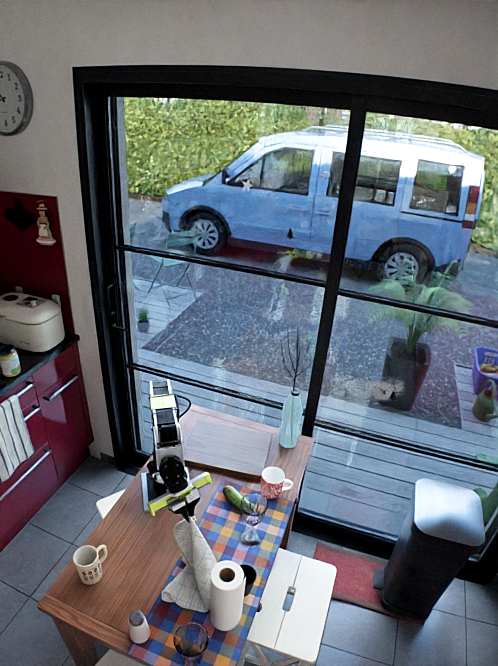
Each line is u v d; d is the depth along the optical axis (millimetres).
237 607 1074
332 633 1796
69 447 2338
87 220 1845
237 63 1365
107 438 2520
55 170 1798
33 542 2086
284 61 1315
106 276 2037
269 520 1461
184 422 1884
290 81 1328
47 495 2305
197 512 1472
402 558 1721
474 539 1517
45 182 1845
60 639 1680
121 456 2549
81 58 1528
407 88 1224
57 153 1756
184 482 1105
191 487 1110
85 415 2432
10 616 1735
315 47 1266
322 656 1704
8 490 1869
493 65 1122
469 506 1637
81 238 1916
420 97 1223
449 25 1114
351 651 1725
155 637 1086
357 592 1966
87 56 1517
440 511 1610
